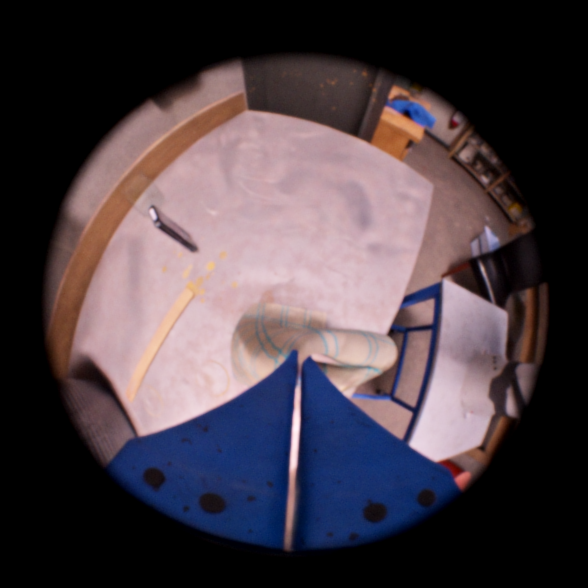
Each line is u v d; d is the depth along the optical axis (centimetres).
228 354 30.3
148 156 28.1
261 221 34.0
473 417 28.1
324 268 32.9
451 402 29.1
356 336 12.2
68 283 22.8
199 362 29.9
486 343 31.3
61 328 22.9
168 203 34.7
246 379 22.0
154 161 31.2
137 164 26.8
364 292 32.5
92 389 21.0
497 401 17.7
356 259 33.4
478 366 27.6
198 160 37.1
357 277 32.9
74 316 27.5
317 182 35.9
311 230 34.0
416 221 35.5
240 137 38.7
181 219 34.0
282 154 37.3
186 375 29.4
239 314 31.4
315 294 32.2
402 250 34.1
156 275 32.0
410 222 35.3
